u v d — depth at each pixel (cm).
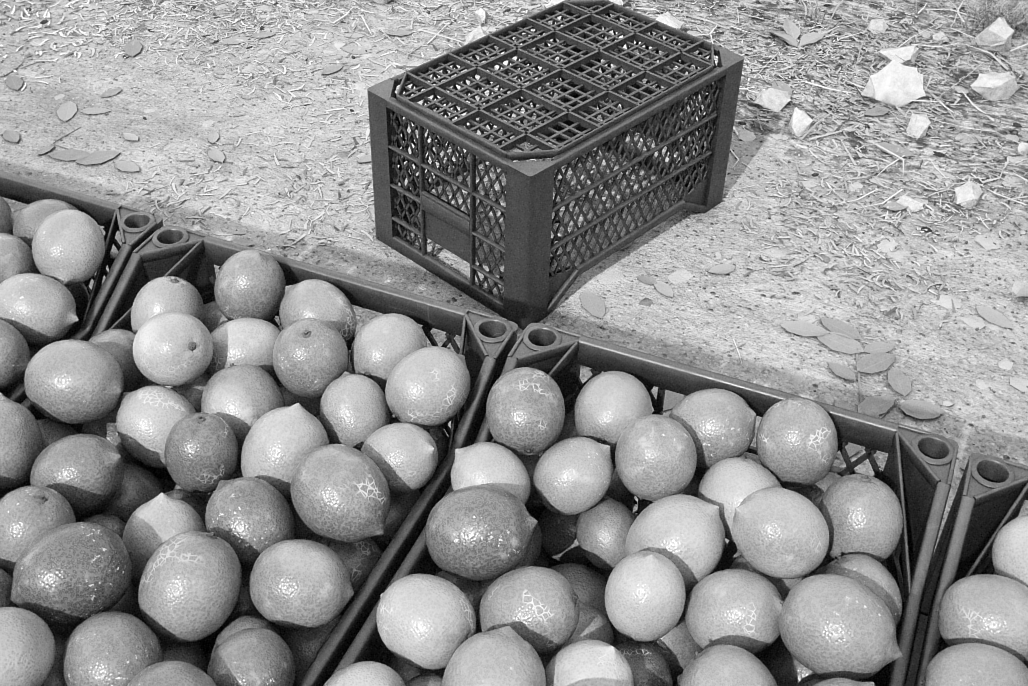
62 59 262.9
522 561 96.7
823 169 236.5
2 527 87.2
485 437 100.4
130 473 99.6
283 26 276.5
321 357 100.3
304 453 94.7
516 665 78.5
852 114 252.9
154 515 90.2
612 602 85.8
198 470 94.4
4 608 80.1
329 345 100.8
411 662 83.9
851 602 81.4
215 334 105.7
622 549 95.2
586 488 93.5
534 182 180.0
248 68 261.3
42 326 106.7
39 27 273.2
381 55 267.0
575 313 200.9
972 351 196.1
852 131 247.7
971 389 189.2
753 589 86.0
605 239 216.9
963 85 262.9
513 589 84.4
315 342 100.3
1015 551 87.6
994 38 274.0
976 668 79.0
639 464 92.6
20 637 78.1
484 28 278.0
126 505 98.3
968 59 272.1
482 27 278.4
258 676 79.4
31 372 98.5
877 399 186.3
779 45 275.8
